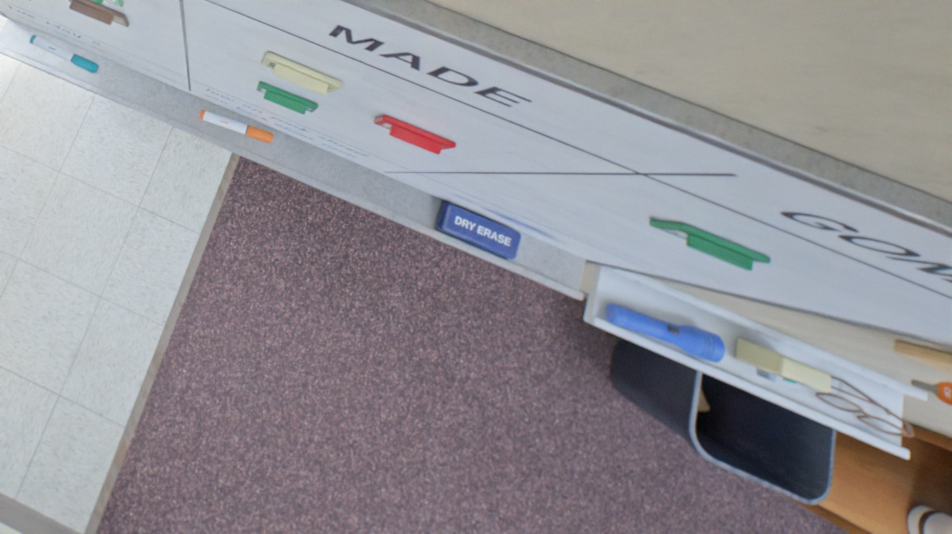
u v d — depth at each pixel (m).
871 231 0.336
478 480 1.774
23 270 1.928
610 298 0.979
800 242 0.410
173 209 1.988
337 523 1.739
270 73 0.601
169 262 1.940
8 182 2.007
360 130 0.700
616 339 1.889
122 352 1.862
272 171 2.028
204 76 0.797
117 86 1.050
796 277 0.509
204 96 1.003
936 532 1.576
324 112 0.685
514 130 0.437
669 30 0.248
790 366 0.882
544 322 1.901
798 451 1.543
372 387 1.842
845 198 0.307
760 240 0.446
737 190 0.362
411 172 0.851
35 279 1.921
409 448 1.796
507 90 0.361
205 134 1.016
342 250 1.957
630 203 0.502
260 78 0.648
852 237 0.357
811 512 1.760
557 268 0.971
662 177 0.399
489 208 0.876
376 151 0.802
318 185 0.993
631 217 0.550
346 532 1.733
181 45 0.655
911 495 1.658
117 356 1.859
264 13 0.416
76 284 1.918
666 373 1.637
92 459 1.778
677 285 0.920
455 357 1.869
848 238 0.361
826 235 0.374
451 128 0.509
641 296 0.980
